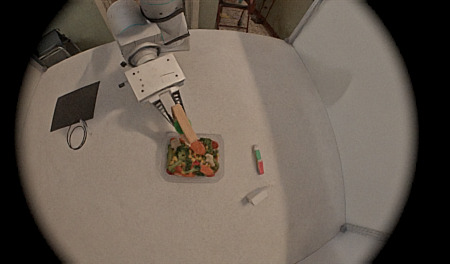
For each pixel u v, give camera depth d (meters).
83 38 0.724
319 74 0.541
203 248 0.314
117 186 0.326
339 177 0.455
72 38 0.645
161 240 0.302
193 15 0.946
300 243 0.349
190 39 0.535
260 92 0.497
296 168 0.431
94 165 0.326
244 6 1.150
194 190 0.364
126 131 0.377
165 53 0.489
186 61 0.489
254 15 2.108
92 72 0.414
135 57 0.224
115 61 0.446
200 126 0.421
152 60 0.239
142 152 0.369
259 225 0.357
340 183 0.447
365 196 0.319
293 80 0.559
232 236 0.337
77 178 0.298
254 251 0.327
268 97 0.497
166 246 0.298
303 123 0.493
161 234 0.308
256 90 0.497
